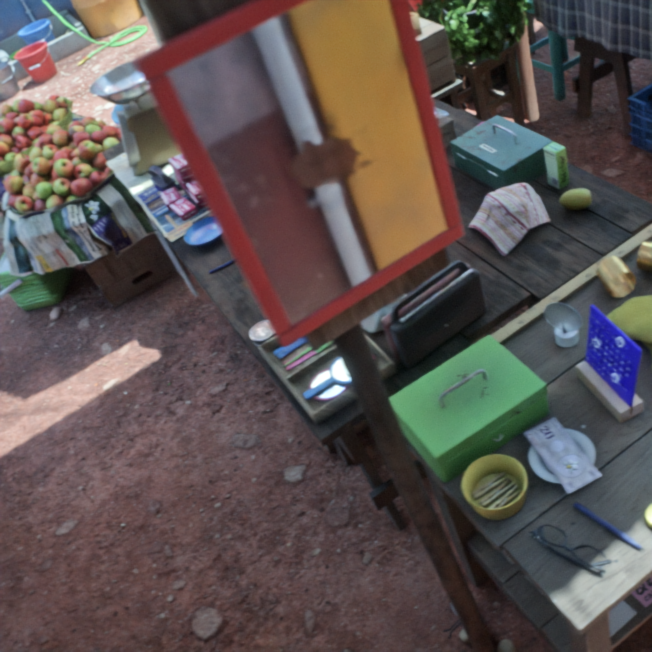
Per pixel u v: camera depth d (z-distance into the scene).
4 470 2.792
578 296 1.595
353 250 0.866
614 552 1.174
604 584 1.142
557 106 3.603
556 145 1.913
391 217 0.870
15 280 3.383
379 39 0.738
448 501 1.671
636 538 1.181
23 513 2.609
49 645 2.193
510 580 1.707
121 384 2.974
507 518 1.268
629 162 3.137
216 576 2.226
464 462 1.338
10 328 3.482
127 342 3.154
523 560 1.206
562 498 1.272
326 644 1.982
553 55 3.497
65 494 2.625
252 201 0.759
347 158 0.793
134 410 2.842
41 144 3.158
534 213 1.837
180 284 3.362
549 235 1.853
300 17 0.681
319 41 0.704
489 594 1.966
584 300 1.582
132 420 2.806
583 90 3.357
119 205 2.992
